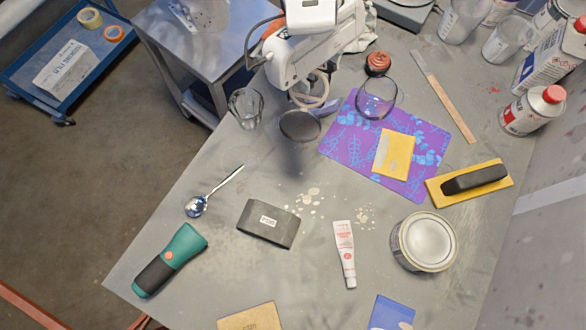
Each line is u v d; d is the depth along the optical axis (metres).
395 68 0.851
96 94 1.804
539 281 0.552
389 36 0.887
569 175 0.618
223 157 0.746
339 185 0.735
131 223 1.572
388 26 0.899
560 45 0.693
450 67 0.860
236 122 0.778
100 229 1.556
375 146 0.769
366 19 0.857
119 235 1.550
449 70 0.856
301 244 0.687
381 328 0.636
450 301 0.660
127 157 1.685
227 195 0.716
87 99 1.791
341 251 0.673
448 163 0.765
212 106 1.460
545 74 0.748
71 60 1.606
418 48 0.877
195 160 0.741
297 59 0.498
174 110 1.790
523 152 0.783
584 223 0.524
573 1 0.781
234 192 0.719
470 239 0.705
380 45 0.875
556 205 0.609
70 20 1.821
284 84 0.505
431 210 0.724
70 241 1.532
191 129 1.755
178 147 1.716
